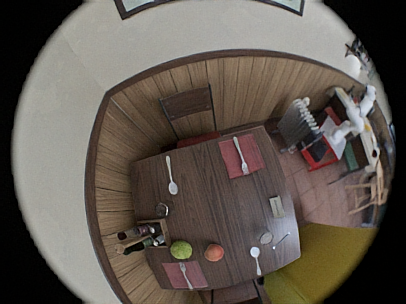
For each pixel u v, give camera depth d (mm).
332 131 689
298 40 366
